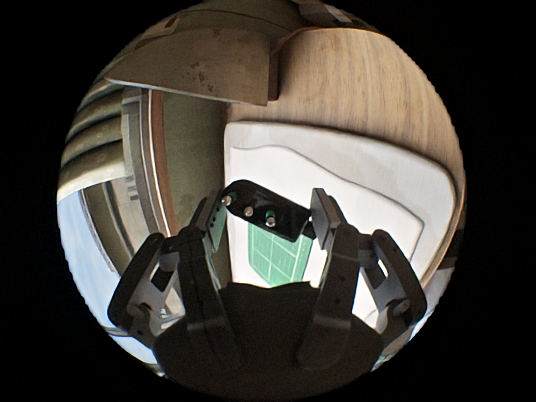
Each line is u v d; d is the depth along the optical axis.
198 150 0.376
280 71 0.201
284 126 0.191
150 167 0.313
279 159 0.208
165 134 0.312
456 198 0.070
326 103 0.169
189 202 0.409
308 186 0.184
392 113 0.115
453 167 0.069
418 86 0.074
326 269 0.059
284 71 0.196
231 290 0.055
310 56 0.158
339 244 0.069
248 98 0.181
